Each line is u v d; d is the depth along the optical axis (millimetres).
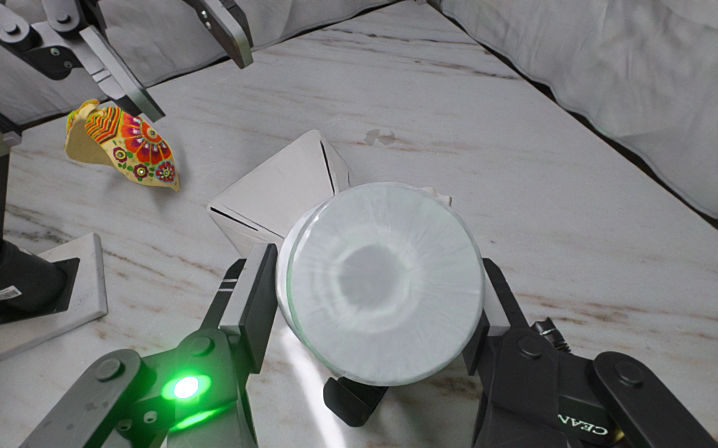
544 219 475
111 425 68
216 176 562
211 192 545
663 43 423
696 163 444
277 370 398
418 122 592
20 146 638
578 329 396
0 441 381
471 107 601
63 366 419
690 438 61
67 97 661
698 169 445
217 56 734
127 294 463
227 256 482
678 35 408
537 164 525
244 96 665
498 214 484
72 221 536
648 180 495
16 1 532
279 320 428
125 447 80
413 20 759
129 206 543
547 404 67
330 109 626
